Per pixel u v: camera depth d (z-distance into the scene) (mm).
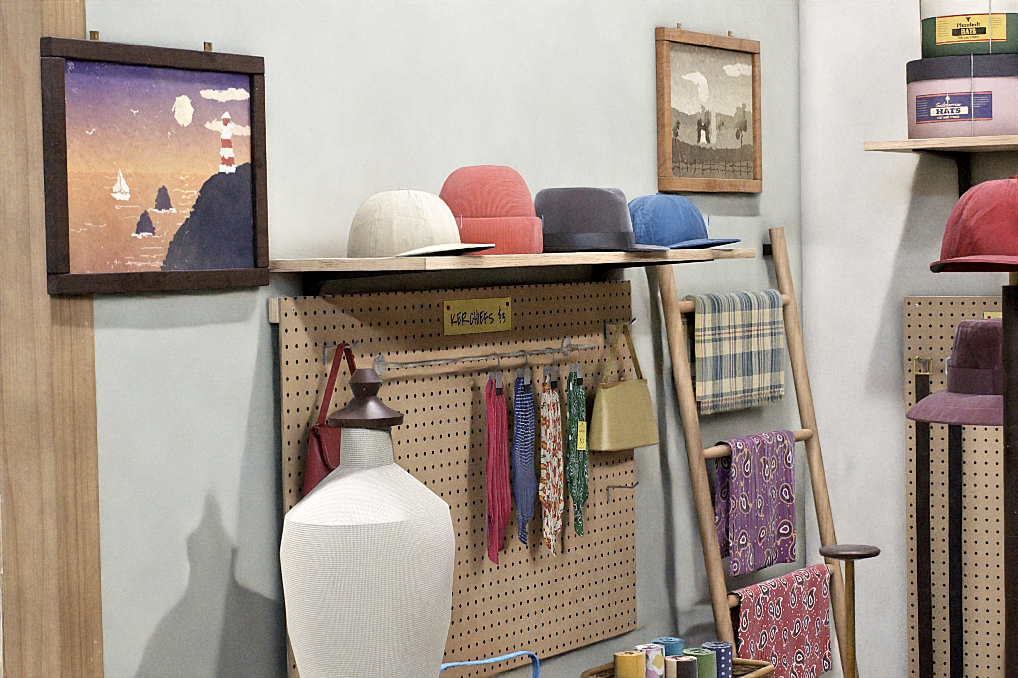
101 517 3238
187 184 3375
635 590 4540
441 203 3544
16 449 3188
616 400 4353
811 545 5287
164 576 3355
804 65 5238
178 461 3380
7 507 3203
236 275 3459
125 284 3245
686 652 4283
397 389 3824
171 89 3342
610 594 4453
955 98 4709
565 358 4298
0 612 6105
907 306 5107
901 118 5118
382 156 3823
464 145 4039
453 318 3965
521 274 4207
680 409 4579
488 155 4107
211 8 3438
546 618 4246
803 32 5235
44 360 3152
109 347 3250
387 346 3798
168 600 3363
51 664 3172
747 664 4396
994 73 4682
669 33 4651
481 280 4090
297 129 3622
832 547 2763
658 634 4676
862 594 5225
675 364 4578
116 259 3243
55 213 3123
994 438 5013
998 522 5018
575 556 4336
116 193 3242
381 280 3824
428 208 3514
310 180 3653
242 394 3508
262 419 3551
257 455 3541
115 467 3262
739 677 4219
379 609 3008
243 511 3513
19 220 3164
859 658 5237
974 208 2532
